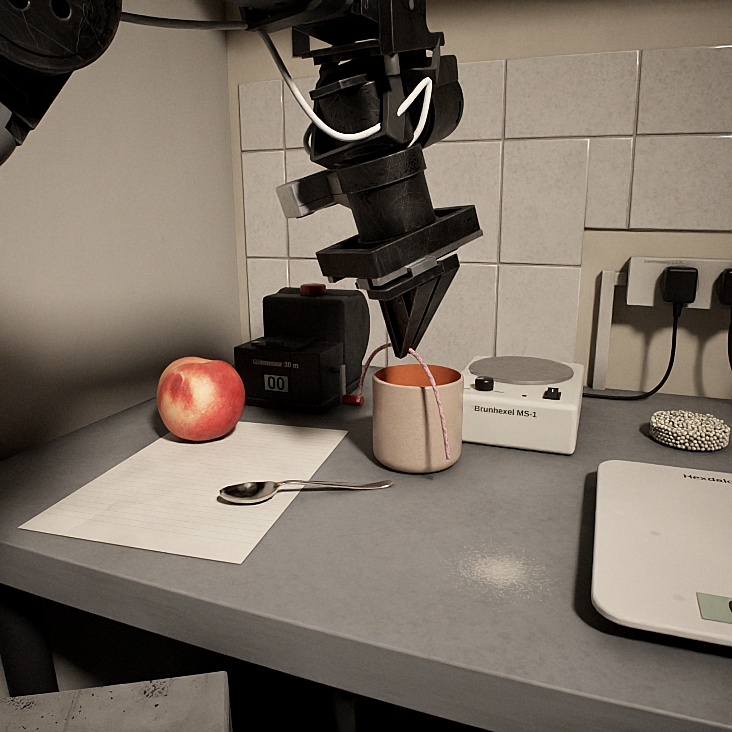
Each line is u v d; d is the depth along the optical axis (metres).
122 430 0.629
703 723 0.261
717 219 0.680
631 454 0.559
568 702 0.283
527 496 0.479
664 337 0.735
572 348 0.772
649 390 0.755
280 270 0.897
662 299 0.693
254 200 0.886
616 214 0.717
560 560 0.390
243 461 0.548
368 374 0.842
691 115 0.665
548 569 0.380
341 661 0.327
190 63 0.782
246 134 0.866
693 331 0.721
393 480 0.510
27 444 0.601
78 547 0.407
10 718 0.305
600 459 0.549
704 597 0.319
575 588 0.360
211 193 0.851
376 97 0.377
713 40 0.644
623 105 0.687
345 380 0.694
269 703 0.979
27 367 0.594
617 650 0.307
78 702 0.318
